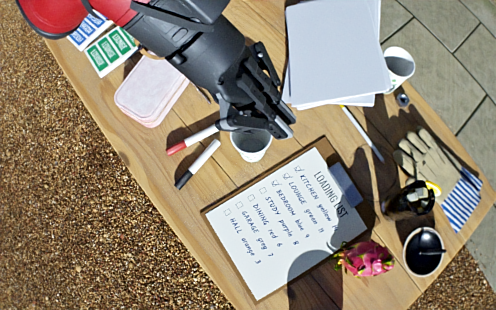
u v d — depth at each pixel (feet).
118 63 2.794
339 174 2.360
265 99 1.256
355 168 2.409
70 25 1.148
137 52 2.826
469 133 4.796
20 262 5.053
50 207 5.240
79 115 5.579
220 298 4.648
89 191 5.216
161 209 2.482
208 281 4.739
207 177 2.504
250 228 2.369
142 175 2.557
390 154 2.404
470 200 2.151
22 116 5.716
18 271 5.017
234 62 1.101
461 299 4.205
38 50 6.073
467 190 2.170
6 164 5.518
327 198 2.362
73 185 5.276
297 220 2.348
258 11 2.810
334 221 2.319
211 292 4.691
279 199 2.396
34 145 5.548
